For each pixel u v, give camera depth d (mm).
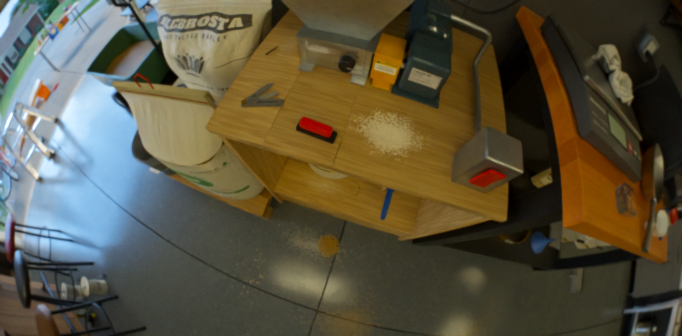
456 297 943
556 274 958
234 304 898
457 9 515
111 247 914
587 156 224
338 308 923
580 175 212
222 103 434
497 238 858
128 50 1079
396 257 1015
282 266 981
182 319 835
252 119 421
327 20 367
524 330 844
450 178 393
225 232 1020
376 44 400
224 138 465
